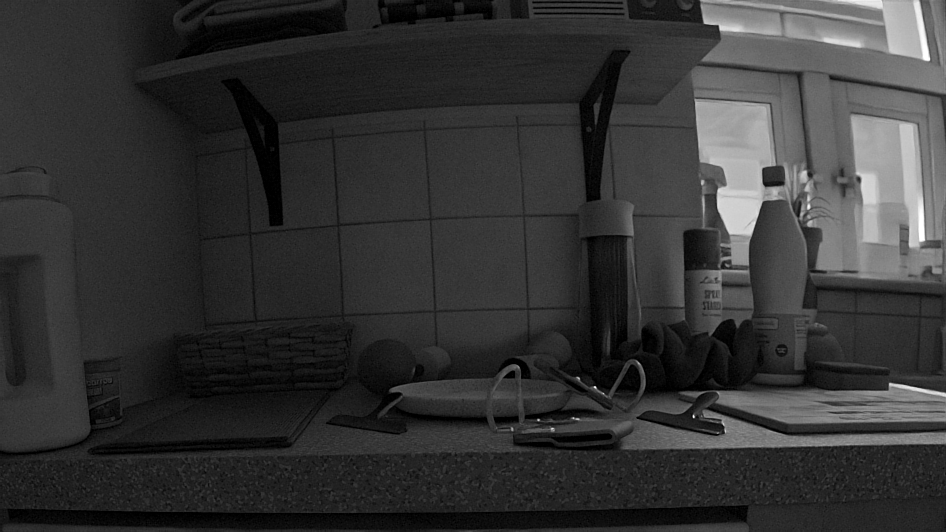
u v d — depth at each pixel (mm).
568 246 899
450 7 657
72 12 583
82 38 611
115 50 688
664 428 422
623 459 362
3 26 475
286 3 688
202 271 1013
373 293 972
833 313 832
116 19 680
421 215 931
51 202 445
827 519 379
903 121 970
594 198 870
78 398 489
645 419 459
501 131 877
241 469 409
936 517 359
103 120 677
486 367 965
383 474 393
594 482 369
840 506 375
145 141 791
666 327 626
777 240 619
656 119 825
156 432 502
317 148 934
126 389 765
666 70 681
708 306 764
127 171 747
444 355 796
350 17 874
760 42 981
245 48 675
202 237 1000
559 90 791
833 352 645
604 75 715
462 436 433
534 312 932
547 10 658
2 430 460
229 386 789
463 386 647
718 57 1011
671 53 627
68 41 584
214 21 703
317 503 405
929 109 929
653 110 823
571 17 654
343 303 985
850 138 997
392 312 976
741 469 349
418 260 948
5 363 463
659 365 614
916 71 904
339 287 979
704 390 634
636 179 854
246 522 460
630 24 587
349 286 976
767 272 637
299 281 989
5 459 450
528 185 890
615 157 853
